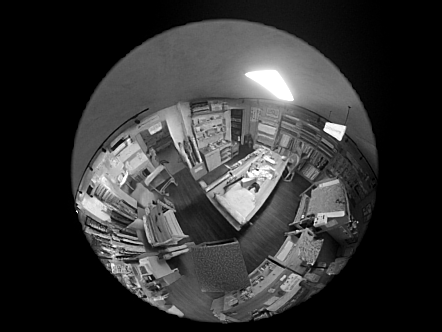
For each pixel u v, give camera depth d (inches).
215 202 47.39
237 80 20.06
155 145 146.22
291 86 11.48
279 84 13.05
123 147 34.19
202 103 59.56
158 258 27.24
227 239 50.77
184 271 25.20
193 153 89.46
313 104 14.89
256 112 111.34
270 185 53.26
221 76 15.95
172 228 51.81
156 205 46.04
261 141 144.26
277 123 93.18
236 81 21.40
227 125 110.47
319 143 50.34
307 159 65.80
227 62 6.84
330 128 9.83
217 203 46.86
